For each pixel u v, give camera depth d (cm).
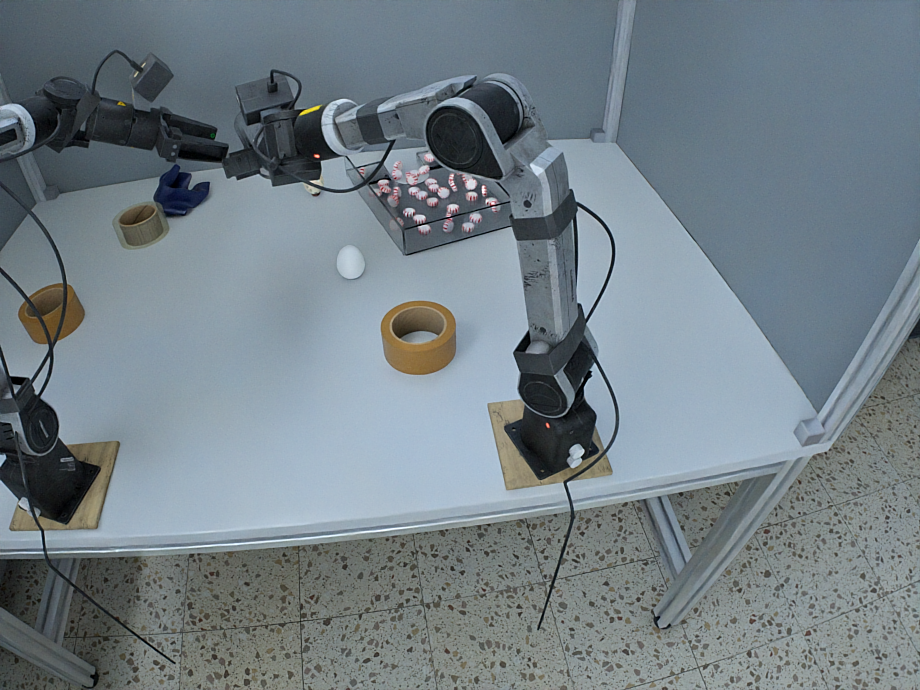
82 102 60.0
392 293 94.1
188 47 108.7
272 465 69.7
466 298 93.1
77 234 110.5
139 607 127.2
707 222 100.2
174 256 103.1
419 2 110.8
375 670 119.5
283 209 114.3
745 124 83.7
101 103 62.4
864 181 60.7
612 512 148.8
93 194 123.4
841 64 60.4
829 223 68.4
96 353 84.1
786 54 70.4
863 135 59.4
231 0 103.8
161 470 68.7
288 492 67.0
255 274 98.4
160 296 94.3
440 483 68.1
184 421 74.6
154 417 75.0
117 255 104.0
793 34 67.9
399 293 94.1
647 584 133.7
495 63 122.5
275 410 76.2
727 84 86.5
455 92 48.2
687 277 97.4
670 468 69.1
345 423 74.7
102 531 61.9
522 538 143.9
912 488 148.6
